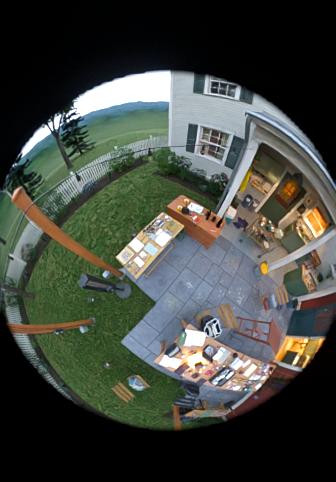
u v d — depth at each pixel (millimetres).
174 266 2281
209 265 2298
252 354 1347
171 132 2546
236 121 1119
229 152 2146
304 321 922
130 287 2064
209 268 2272
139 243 1681
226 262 2328
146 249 1659
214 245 2493
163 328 1779
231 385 645
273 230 1744
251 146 734
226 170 2766
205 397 864
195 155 2998
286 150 374
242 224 2724
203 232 2086
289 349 999
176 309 1938
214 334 1140
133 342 1622
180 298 2025
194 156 3054
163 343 1517
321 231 1042
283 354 1001
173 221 1874
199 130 2025
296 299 1484
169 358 989
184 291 2081
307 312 979
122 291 1983
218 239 2562
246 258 2372
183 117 1791
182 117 1803
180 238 2485
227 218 2612
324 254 1076
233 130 1446
